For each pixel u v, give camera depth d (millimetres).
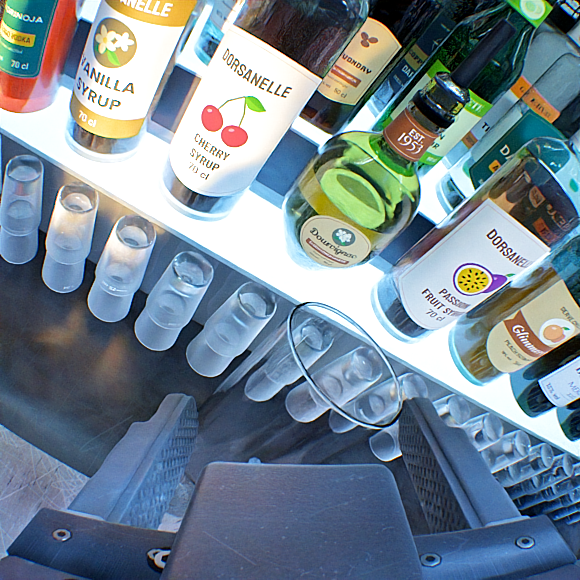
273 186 432
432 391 426
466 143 445
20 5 251
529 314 354
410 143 292
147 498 120
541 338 352
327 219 322
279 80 265
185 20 267
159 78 304
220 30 336
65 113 378
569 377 388
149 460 129
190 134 314
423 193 440
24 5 252
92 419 342
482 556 68
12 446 293
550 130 318
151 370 392
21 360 336
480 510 98
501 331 377
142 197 370
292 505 60
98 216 372
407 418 172
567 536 513
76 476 308
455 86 259
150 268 402
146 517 115
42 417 320
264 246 405
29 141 339
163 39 270
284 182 426
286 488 65
